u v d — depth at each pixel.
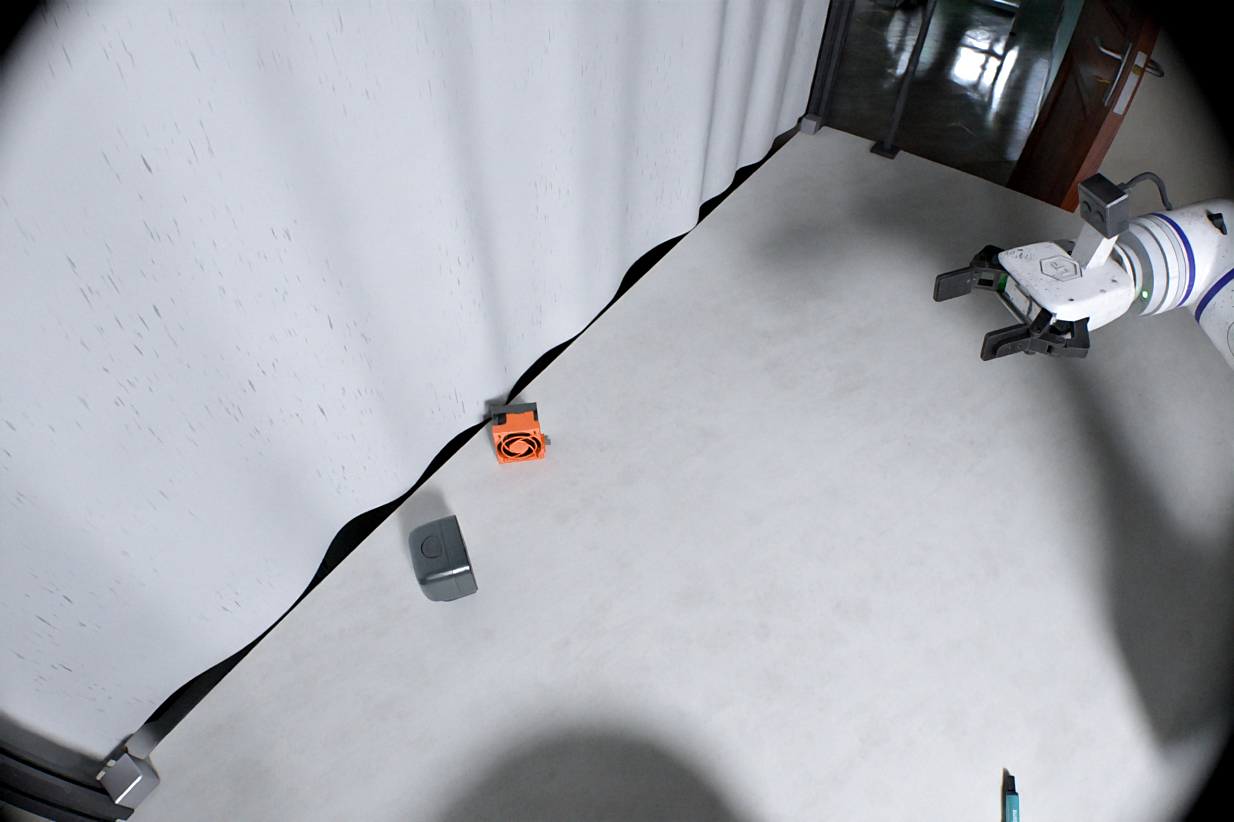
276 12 0.406
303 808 0.574
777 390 0.927
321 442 0.670
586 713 0.638
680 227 1.170
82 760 0.555
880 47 3.886
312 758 0.605
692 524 0.781
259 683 0.652
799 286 1.085
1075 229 1.233
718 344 0.990
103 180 0.370
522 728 0.628
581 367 0.958
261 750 0.607
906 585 0.726
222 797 0.576
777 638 0.688
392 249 0.615
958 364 0.963
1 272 0.327
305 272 0.530
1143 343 1.005
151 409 0.464
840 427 0.881
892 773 0.594
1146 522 0.773
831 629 0.693
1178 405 0.911
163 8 0.340
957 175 1.360
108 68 0.338
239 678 0.655
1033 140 1.855
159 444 0.481
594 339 0.999
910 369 0.955
